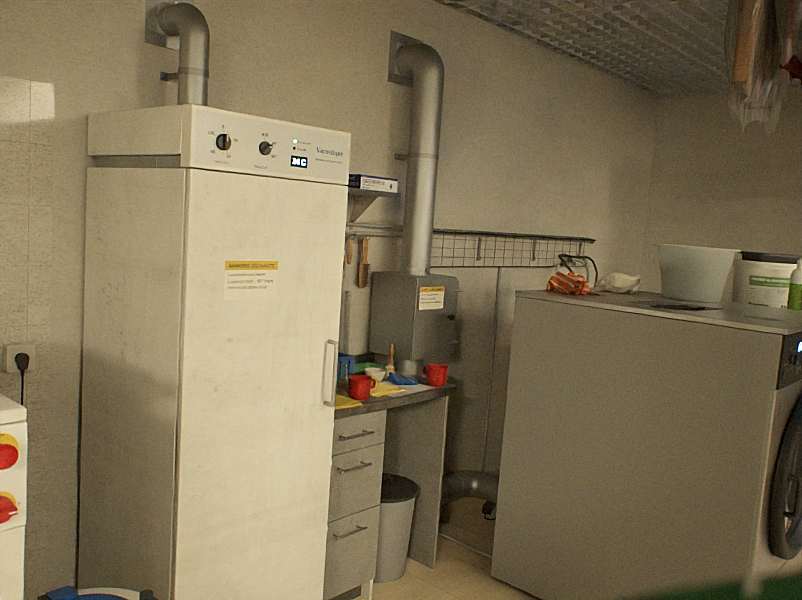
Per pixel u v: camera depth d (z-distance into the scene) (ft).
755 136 17.470
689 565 9.032
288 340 7.862
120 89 8.395
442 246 13.072
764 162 17.356
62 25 7.837
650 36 13.622
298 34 10.167
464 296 13.813
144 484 7.506
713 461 8.791
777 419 8.481
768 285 11.251
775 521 8.720
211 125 6.840
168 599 7.265
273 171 7.437
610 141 17.336
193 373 7.031
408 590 10.630
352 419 9.467
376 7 11.196
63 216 8.100
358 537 9.847
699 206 18.412
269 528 8.001
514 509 10.748
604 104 16.892
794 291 10.869
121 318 7.710
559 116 15.506
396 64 11.651
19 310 7.880
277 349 7.765
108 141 7.764
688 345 8.943
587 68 16.115
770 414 8.342
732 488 8.653
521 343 10.564
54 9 7.756
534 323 10.405
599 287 11.712
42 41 7.708
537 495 10.473
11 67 7.519
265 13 9.722
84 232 8.296
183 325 6.909
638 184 18.751
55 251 8.083
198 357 7.050
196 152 6.759
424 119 11.339
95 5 8.067
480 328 14.336
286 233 7.656
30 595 8.365
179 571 7.200
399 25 11.613
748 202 17.628
